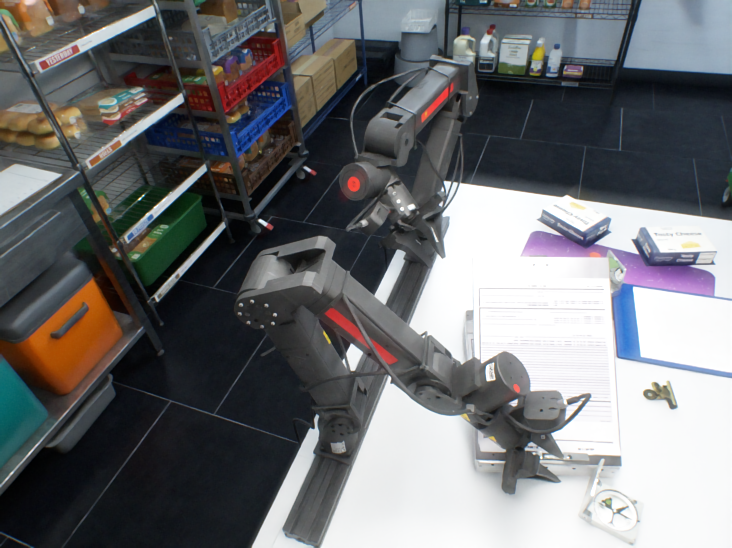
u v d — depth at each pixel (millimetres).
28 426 1704
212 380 2086
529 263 864
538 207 1354
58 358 1758
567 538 761
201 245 2739
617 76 3421
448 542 768
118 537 1658
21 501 1769
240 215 2658
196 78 2332
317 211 2896
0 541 1675
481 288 861
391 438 897
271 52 2906
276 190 2823
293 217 2869
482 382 668
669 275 1139
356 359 1031
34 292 1682
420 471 850
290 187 3095
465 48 3693
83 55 2230
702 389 928
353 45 3798
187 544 1627
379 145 871
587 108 3576
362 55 3929
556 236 1261
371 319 593
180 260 2658
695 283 1116
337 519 803
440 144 1053
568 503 798
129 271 2092
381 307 640
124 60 2264
